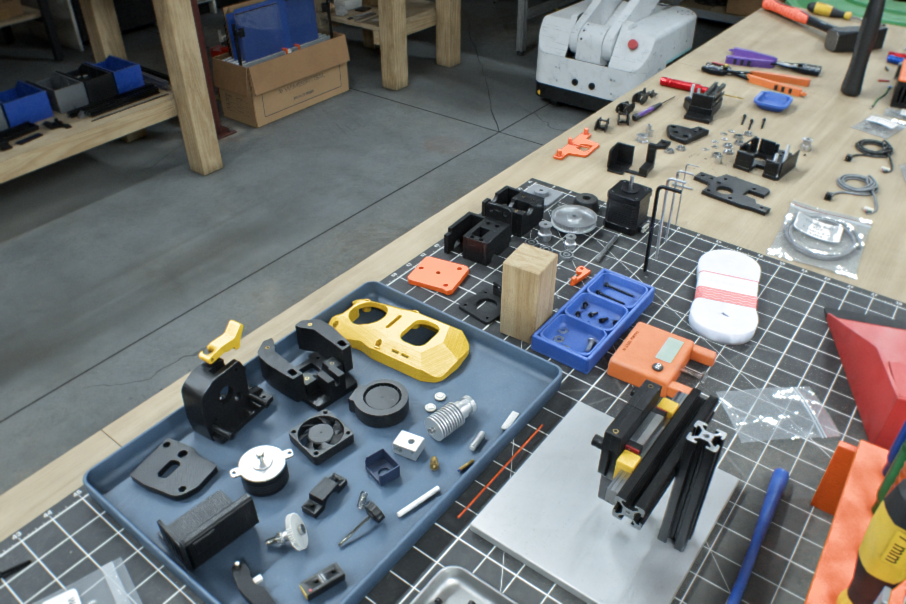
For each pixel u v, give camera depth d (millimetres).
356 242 2285
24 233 2342
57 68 3687
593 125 1139
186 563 491
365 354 686
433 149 2839
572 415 610
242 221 2394
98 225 2380
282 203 2492
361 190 2565
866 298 761
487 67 3620
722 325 701
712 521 522
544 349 684
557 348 673
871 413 598
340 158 2777
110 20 2662
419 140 2908
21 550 513
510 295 683
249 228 2356
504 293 686
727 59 1381
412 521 534
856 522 443
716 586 491
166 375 1786
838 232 863
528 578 498
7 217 2429
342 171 2687
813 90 1274
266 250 2249
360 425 612
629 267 809
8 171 2165
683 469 462
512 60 3711
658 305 752
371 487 559
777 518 536
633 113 1179
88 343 1886
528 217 857
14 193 2570
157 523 498
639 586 480
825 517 536
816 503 541
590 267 809
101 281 2116
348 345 643
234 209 2460
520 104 3219
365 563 505
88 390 1741
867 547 359
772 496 538
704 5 4136
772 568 502
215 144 2649
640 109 1193
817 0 1870
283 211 2447
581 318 727
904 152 1066
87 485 535
